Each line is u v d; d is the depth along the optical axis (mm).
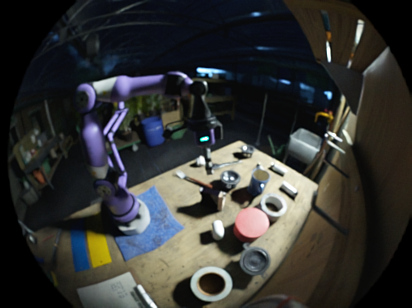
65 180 1315
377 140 88
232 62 6457
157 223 390
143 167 1931
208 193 422
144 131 2311
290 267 188
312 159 1057
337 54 165
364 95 160
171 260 284
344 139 293
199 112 258
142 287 181
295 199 491
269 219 406
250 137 3012
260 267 240
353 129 254
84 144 171
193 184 571
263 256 268
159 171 1880
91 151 187
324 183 435
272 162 732
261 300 73
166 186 548
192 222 412
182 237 359
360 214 67
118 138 2312
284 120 4690
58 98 3331
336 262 56
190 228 391
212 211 456
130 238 316
